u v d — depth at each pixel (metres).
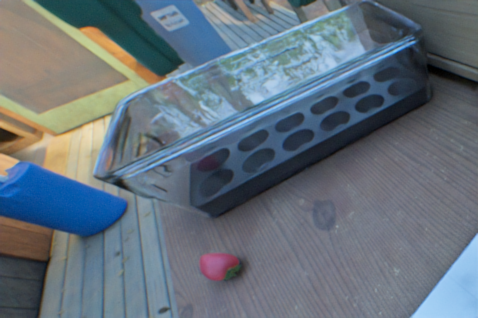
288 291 0.196
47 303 1.153
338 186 0.252
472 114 0.284
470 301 0.163
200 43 1.955
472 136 0.264
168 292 1.103
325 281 0.197
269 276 0.206
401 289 0.184
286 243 0.222
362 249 0.208
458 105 0.297
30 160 1.926
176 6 1.772
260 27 2.920
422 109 0.303
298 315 0.185
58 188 1.203
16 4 1.603
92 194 1.316
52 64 1.834
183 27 1.845
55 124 2.027
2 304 1.060
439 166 0.247
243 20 3.135
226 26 3.100
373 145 0.279
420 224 0.213
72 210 1.245
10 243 1.216
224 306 0.197
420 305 0.167
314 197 0.248
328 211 0.236
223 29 3.050
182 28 1.844
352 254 0.206
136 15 0.069
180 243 0.240
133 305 1.082
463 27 0.248
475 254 0.180
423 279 0.186
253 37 2.740
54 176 1.208
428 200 0.226
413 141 0.273
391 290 0.185
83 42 1.833
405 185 0.240
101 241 1.328
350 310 0.181
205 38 1.967
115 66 1.994
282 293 0.196
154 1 1.686
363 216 0.226
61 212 1.218
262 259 0.216
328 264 0.205
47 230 1.391
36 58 1.778
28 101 1.917
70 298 1.150
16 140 2.033
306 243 0.219
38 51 1.789
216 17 3.396
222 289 0.206
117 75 2.041
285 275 0.205
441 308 0.163
